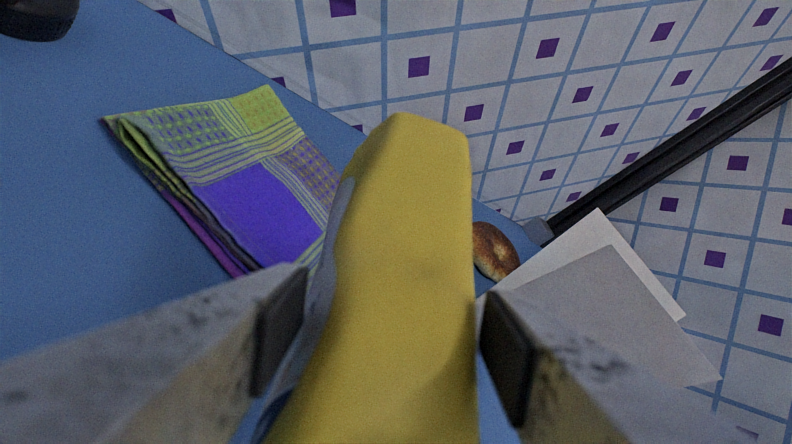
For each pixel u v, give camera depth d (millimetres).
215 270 252
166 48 345
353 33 429
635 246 750
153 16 358
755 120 682
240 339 63
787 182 635
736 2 532
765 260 627
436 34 454
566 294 347
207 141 292
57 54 262
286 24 404
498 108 564
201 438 52
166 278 226
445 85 511
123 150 255
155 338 52
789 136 649
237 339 61
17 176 202
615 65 560
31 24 245
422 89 506
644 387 56
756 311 617
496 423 368
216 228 252
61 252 196
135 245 225
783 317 596
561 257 403
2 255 179
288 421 75
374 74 472
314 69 448
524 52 504
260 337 70
